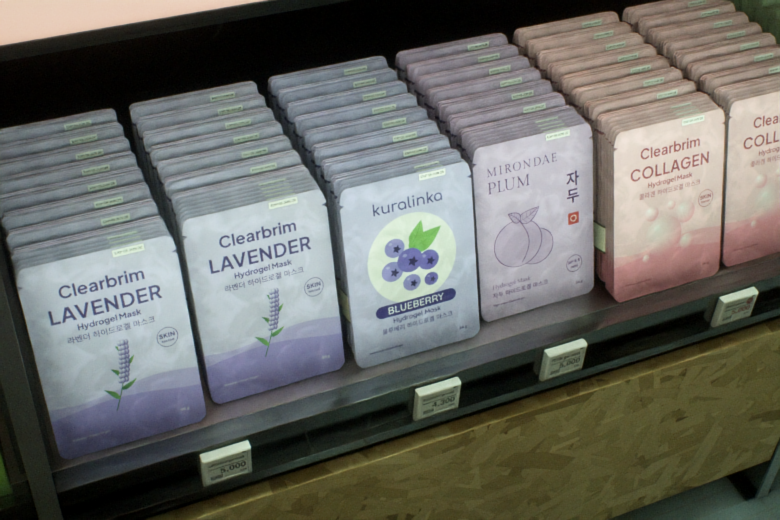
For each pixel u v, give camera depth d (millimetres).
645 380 1242
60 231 975
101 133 1079
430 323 1124
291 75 1170
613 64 1222
